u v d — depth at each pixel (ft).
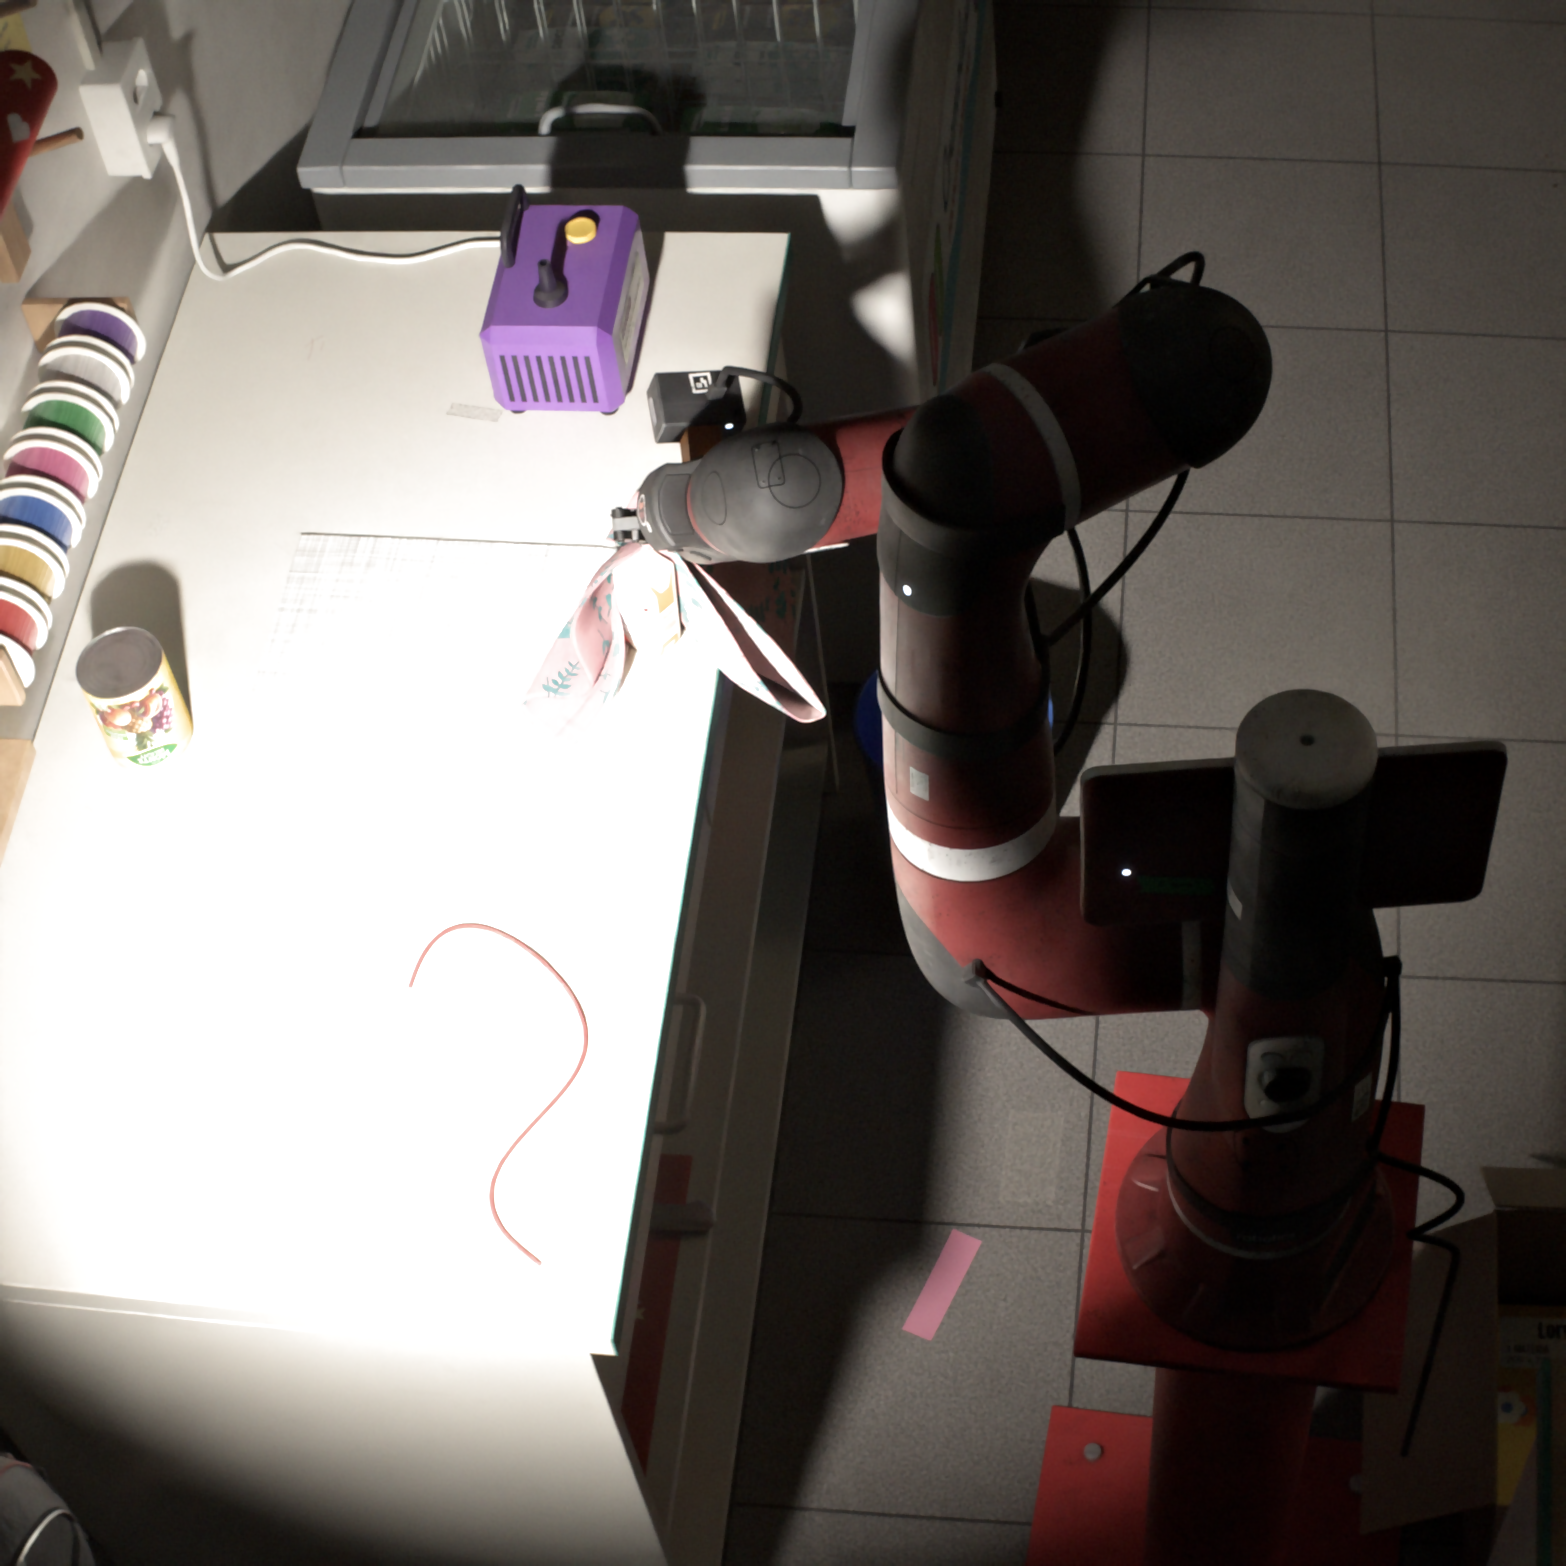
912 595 5.287
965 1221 10.023
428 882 7.474
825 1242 10.026
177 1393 7.336
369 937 7.397
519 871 7.468
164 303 8.857
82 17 7.932
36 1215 6.993
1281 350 12.336
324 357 8.672
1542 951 10.436
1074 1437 9.457
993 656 5.334
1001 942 5.959
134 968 7.407
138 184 8.562
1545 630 11.309
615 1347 6.703
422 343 8.664
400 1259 6.836
